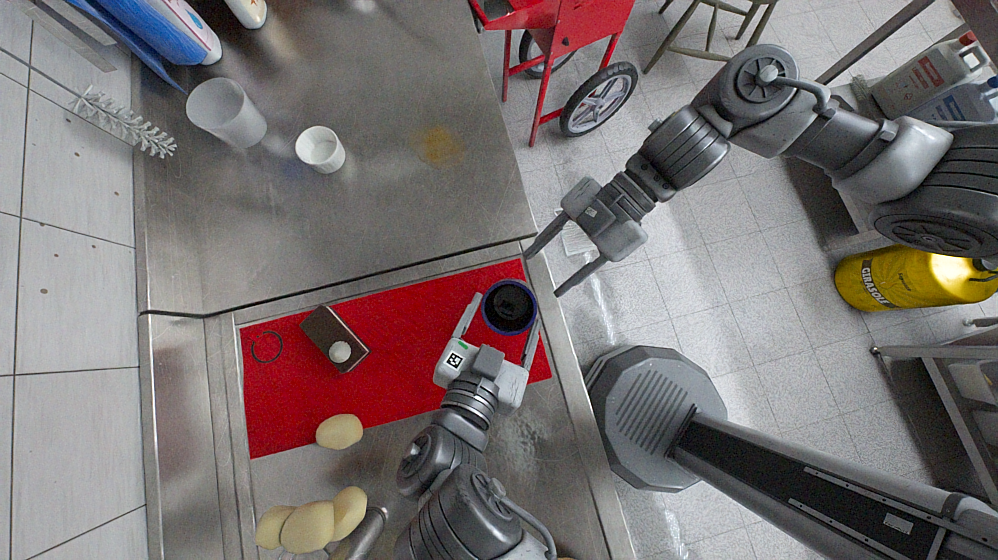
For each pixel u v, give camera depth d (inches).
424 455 11.46
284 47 27.67
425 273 23.61
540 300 23.19
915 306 49.49
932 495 19.89
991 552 16.73
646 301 57.59
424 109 26.38
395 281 23.50
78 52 17.71
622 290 58.00
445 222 24.40
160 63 24.48
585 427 21.47
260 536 15.83
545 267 23.68
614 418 44.33
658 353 47.22
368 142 25.78
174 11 23.31
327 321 21.41
